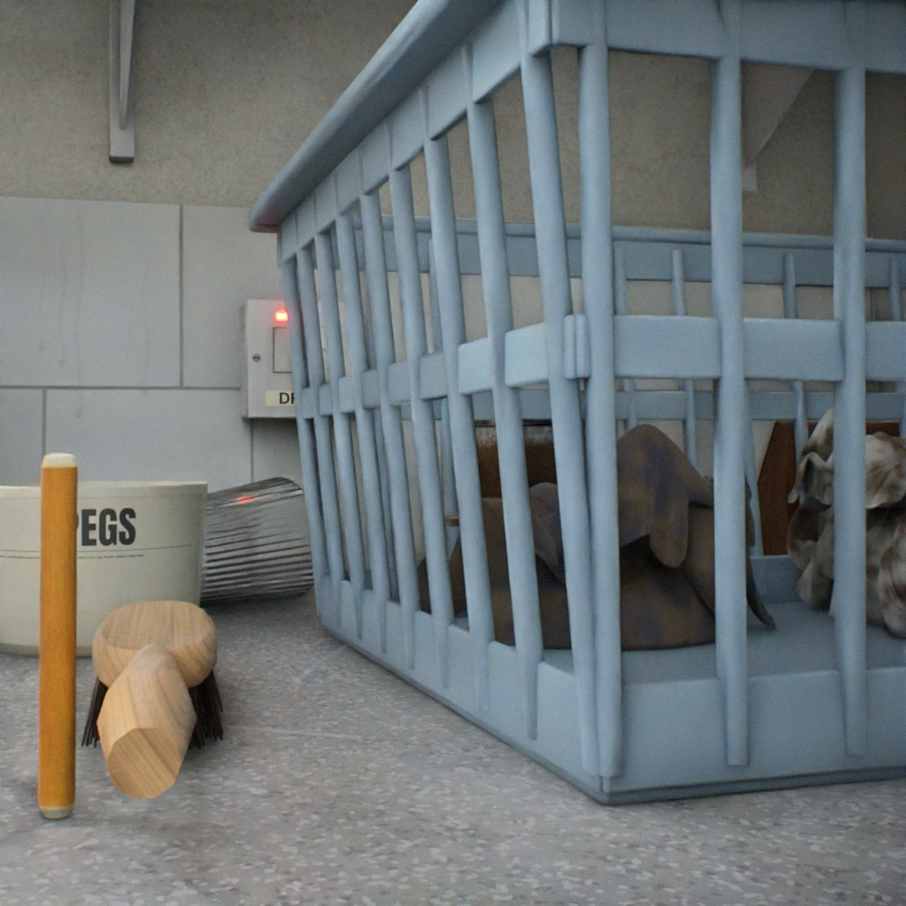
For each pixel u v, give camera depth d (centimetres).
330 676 49.2
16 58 80.7
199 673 36.7
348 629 55.9
